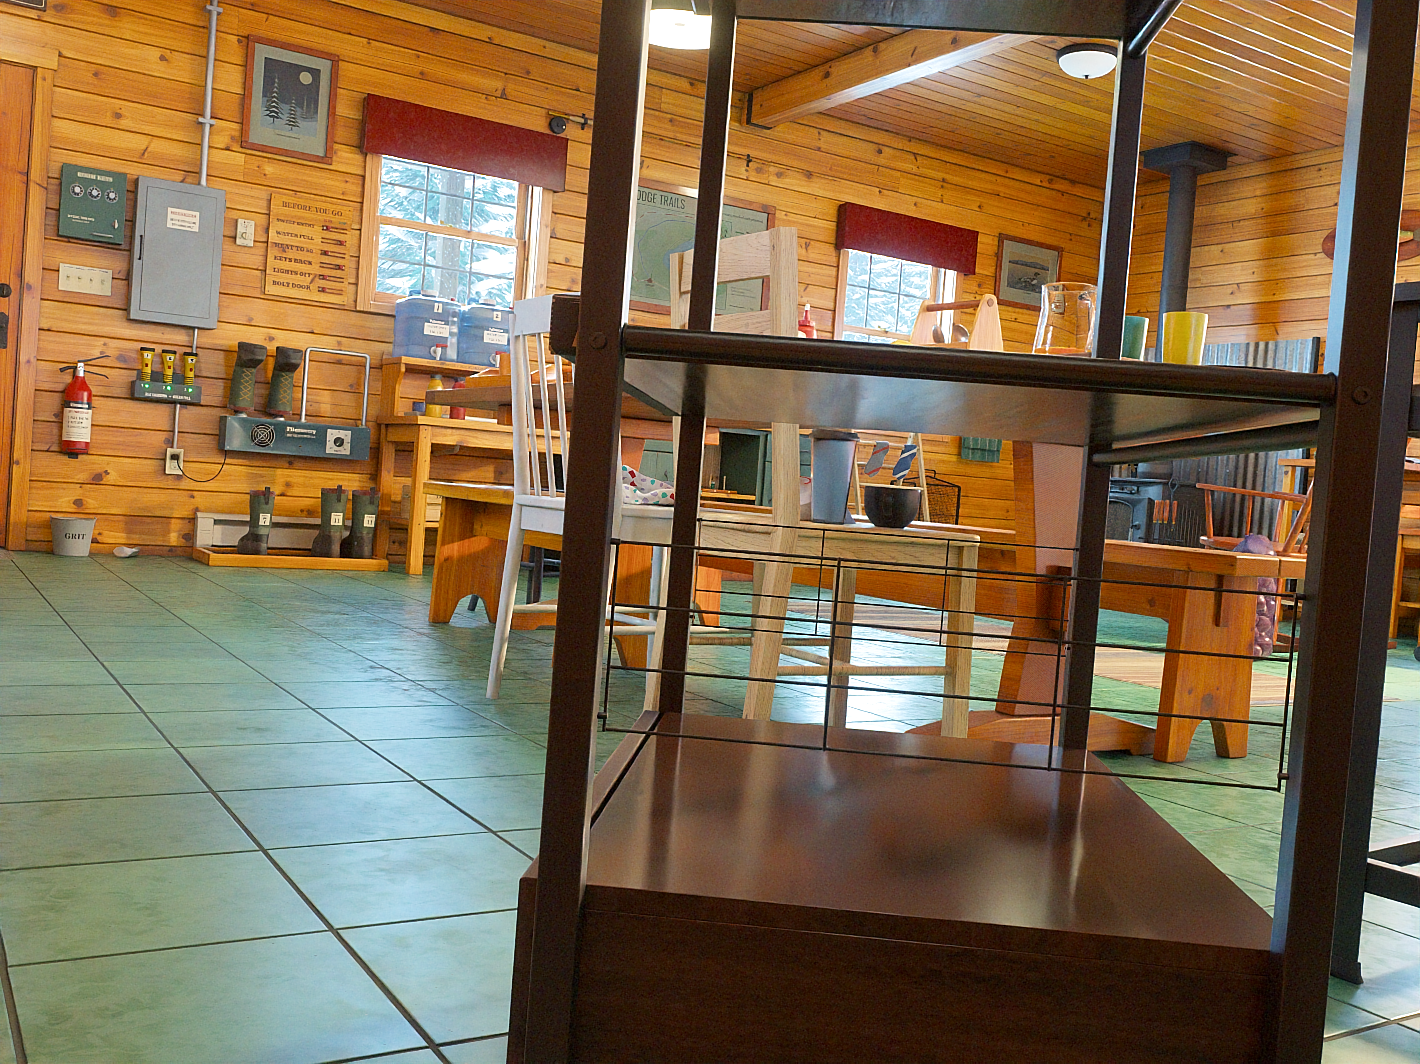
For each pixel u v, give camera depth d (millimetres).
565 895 746
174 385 5865
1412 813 2458
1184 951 748
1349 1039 1334
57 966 1266
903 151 8075
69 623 3588
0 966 1259
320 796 1974
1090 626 1338
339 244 6283
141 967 1280
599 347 733
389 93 6387
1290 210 7807
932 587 2997
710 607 4755
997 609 2819
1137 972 750
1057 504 2681
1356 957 1505
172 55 5864
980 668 4166
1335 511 712
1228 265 8154
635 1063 771
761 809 982
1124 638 5565
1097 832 991
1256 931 778
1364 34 712
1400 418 1491
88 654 3100
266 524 5811
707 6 1323
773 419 1296
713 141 1351
